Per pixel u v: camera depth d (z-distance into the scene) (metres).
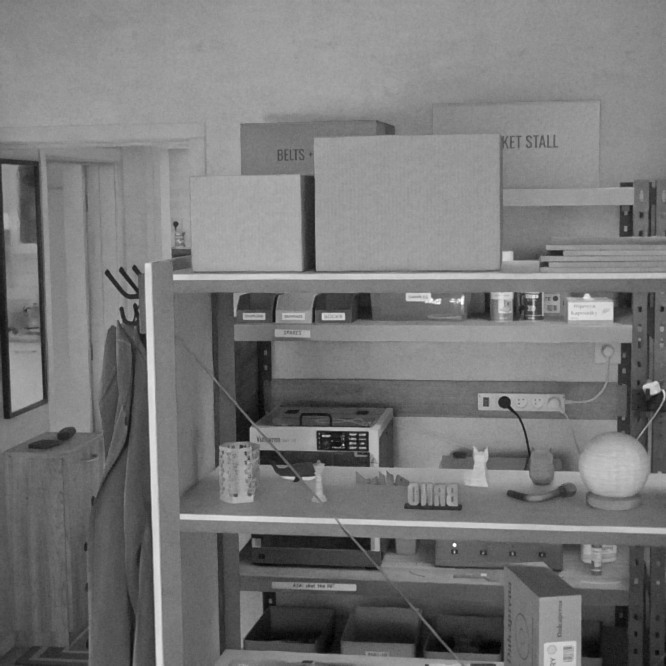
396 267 2.010
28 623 5.103
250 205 2.038
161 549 2.076
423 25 3.933
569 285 1.922
